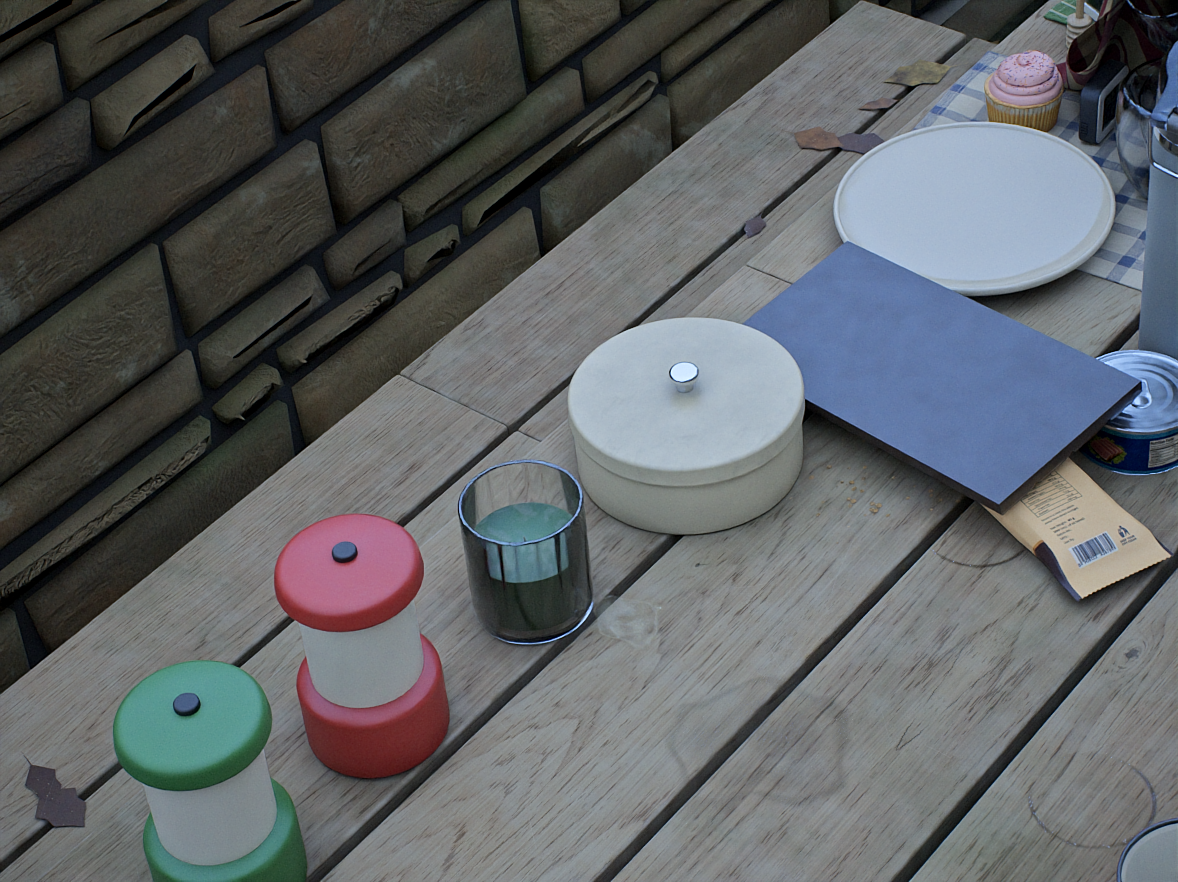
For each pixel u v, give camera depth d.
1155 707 1.546
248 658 2.069
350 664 1.500
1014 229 1.899
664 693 1.589
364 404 2.285
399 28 2.625
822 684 1.583
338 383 2.768
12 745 2.004
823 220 1.948
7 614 2.493
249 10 2.442
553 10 2.826
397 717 1.524
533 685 1.604
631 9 2.950
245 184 2.547
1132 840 1.368
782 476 1.700
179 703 1.403
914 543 1.672
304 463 2.231
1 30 2.189
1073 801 1.496
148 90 2.359
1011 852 1.471
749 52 3.176
